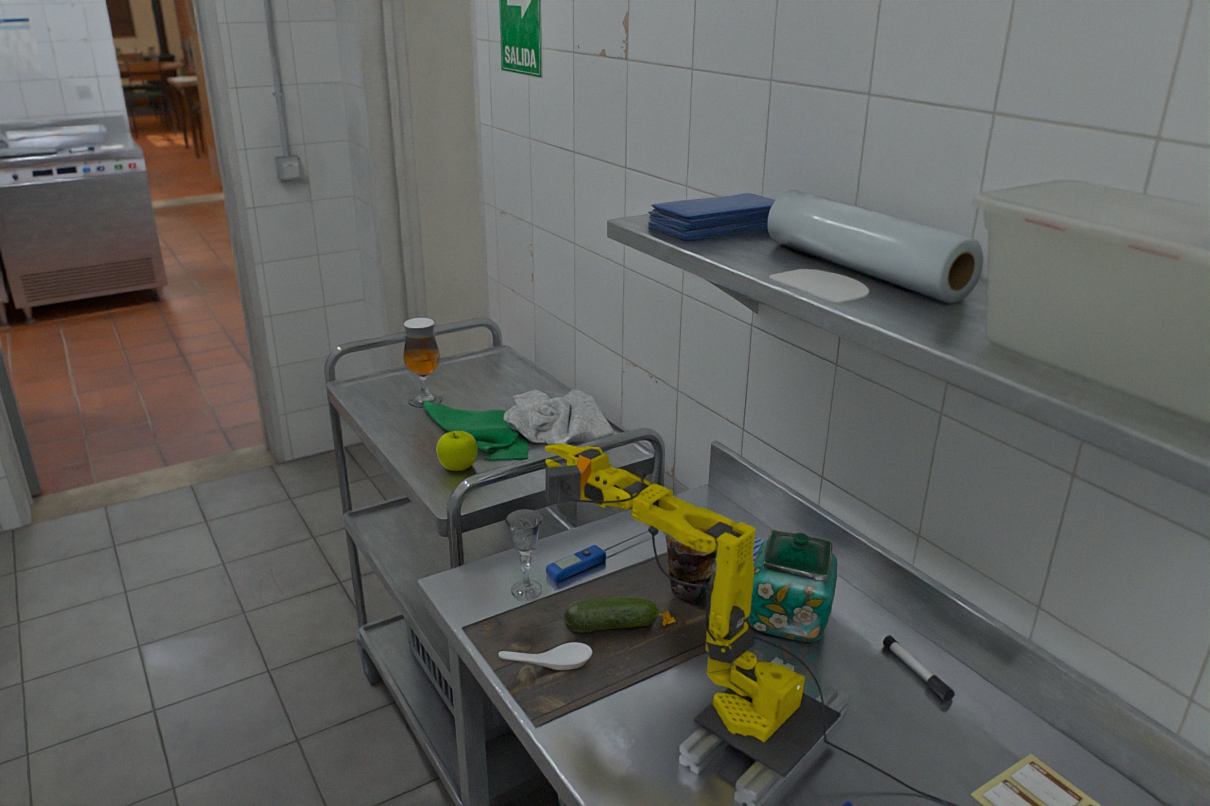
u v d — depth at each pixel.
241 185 3.174
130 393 4.212
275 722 2.372
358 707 2.425
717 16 1.491
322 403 3.636
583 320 2.103
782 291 1.120
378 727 2.362
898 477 1.375
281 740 2.316
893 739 1.182
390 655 2.363
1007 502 1.216
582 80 1.882
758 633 1.373
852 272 1.186
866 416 1.405
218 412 4.038
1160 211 0.865
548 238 2.161
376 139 3.108
